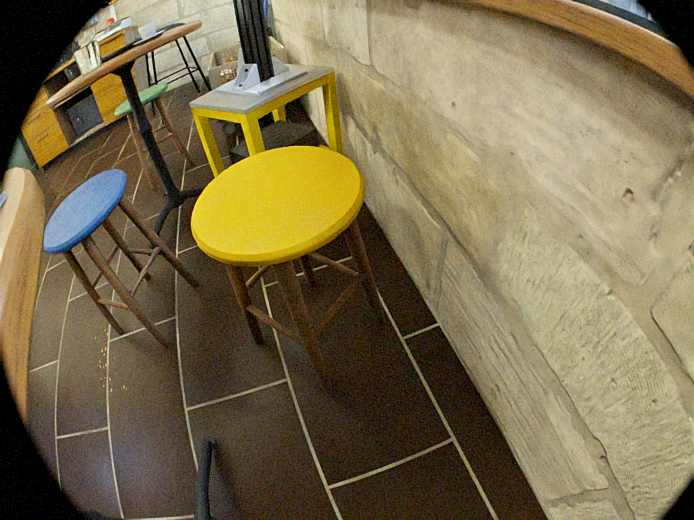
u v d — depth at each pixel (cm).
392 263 102.3
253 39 75.0
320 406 75.6
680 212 20.0
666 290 23.4
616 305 30.8
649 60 13.3
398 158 78.7
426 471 64.6
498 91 37.7
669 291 23.0
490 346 64.9
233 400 76.4
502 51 33.3
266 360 83.6
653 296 25.4
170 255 86.8
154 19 199.3
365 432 71.3
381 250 105.8
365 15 62.4
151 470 62.0
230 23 242.2
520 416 59.4
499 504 57.6
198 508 50.2
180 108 215.6
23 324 6.7
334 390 78.2
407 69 57.5
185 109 211.3
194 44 242.3
